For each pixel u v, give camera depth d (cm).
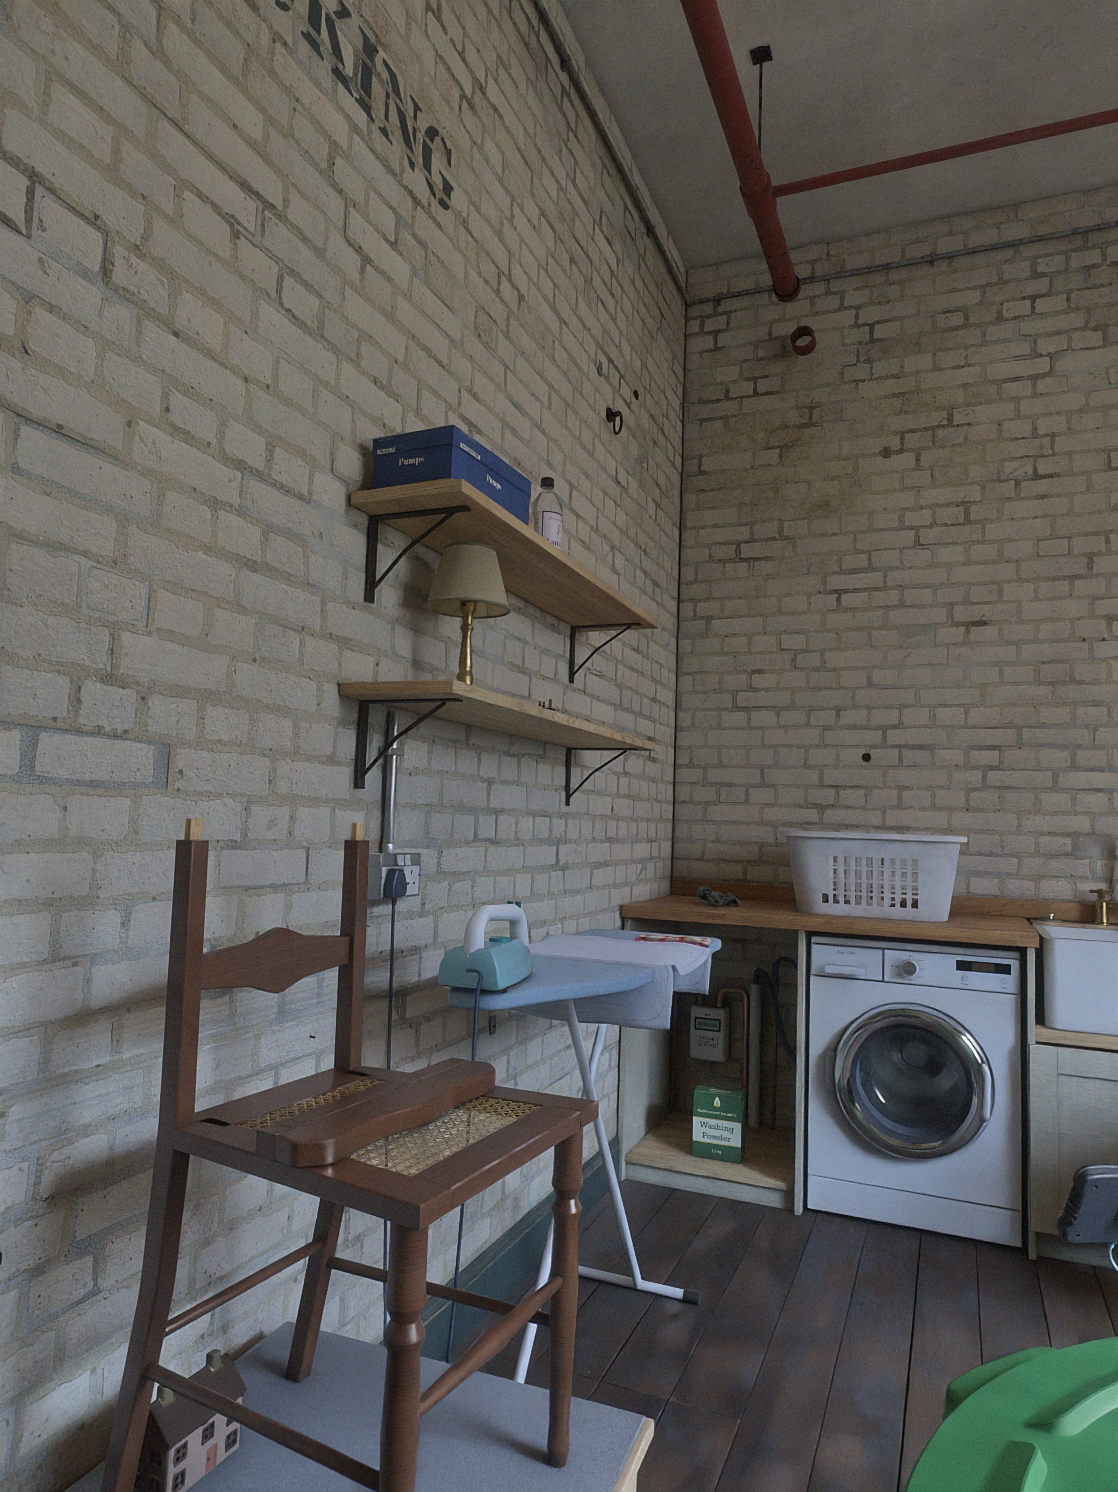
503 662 237.8
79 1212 122.9
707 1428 185.9
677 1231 276.2
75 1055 122.0
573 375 280.8
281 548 159.3
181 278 138.9
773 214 288.2
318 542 169.0
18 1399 114.9
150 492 133.6
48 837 118.5
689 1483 170.1
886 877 299.5
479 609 201.4
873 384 363.8
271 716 157.1
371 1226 183.9
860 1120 284.5
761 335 382.9
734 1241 270.8
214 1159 104.8
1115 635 324.3
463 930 217.7
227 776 147.4
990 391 346.9
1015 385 343.8
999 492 342.8
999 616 338.9
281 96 159.1
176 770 137.8
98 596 125.6
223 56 146.4
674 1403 193.6
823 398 370.9
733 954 364.5
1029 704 332.7
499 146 235.8
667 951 223.2
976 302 352.0
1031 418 341.0
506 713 193.2
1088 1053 263.4
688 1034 368.7
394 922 179.6
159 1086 135.0
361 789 180.8
